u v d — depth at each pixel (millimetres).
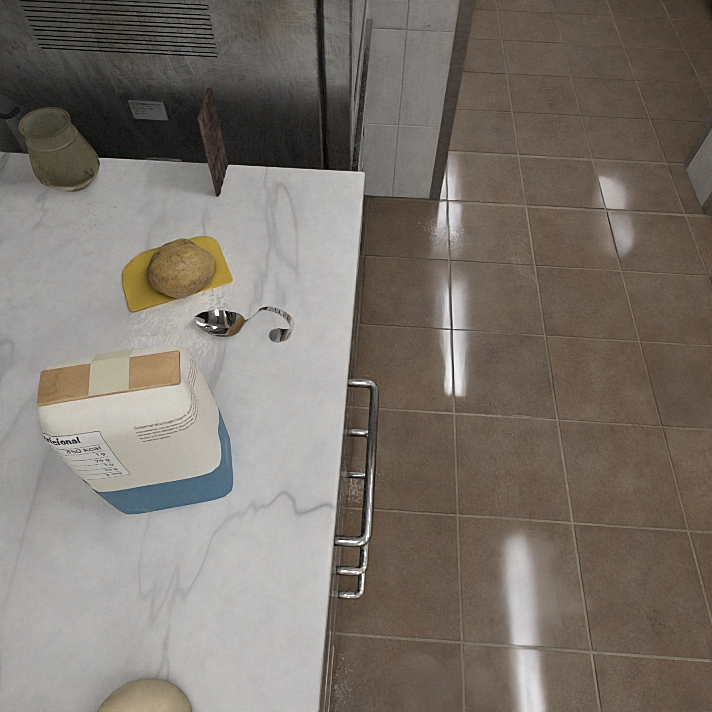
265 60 792
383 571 1367
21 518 531
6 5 751
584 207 2091
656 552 1402
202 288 685
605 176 2190
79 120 894
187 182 795
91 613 486
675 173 2207
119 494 483
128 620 484
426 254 1948
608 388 1662
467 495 1475
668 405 1633
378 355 1714
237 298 681
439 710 1211
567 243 1987
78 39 781
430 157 1946
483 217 2054
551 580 1362
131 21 756
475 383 1664
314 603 494
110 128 903
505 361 1709
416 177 2022
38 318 660
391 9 1547
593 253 1963
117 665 465
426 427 1582
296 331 655
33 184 788
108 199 773
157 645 474
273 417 593
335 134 890
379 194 2098
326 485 553
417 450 1544
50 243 726
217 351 638
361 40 1070
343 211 767
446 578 1360
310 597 496
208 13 742
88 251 719
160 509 534
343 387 615
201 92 839
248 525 530
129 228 743
